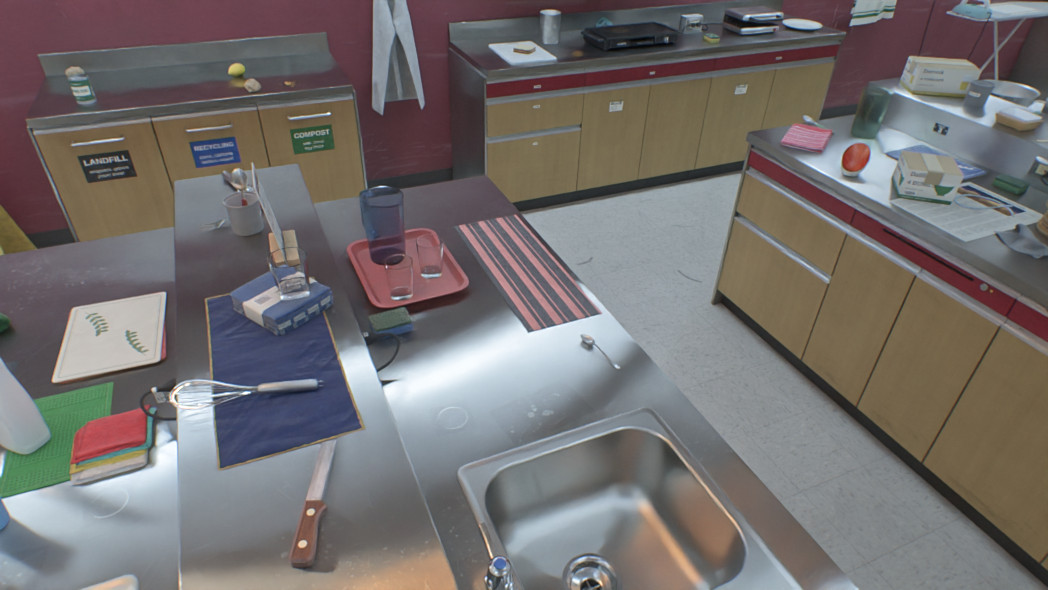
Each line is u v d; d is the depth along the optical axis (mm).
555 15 3749
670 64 3848
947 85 2730
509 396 1435
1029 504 2020
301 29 3504
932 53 5621
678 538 1344
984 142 2502
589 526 1386
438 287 1764
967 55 5821
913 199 2271
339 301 1461
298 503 1023
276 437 1131
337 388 1233
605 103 3811
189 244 1642
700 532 1283
